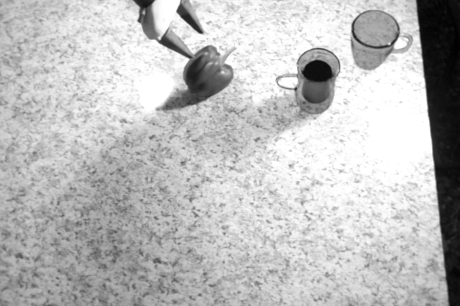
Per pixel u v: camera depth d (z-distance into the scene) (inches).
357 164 43.73
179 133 45.56
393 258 40.53
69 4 51.66
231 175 43.81
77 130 46.10
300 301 39.55
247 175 43.75
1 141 45.98
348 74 47.18
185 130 45.65
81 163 44.82
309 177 43.45
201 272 40.73
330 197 42.69
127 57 48.91
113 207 43.13
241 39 49.17
